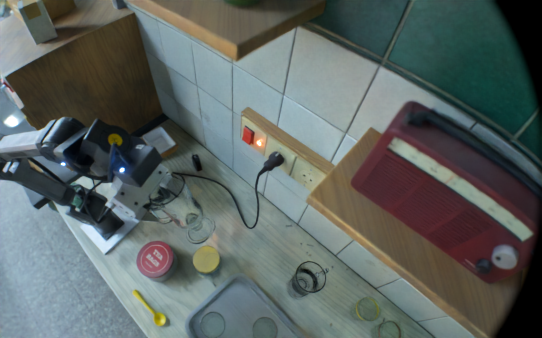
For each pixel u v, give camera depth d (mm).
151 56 884
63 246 1654
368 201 363
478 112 308
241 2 331
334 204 360
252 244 831
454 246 302
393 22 321
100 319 1426
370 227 342
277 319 710
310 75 470
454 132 259
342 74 422
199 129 971
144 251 741
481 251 275
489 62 264
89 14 775
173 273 770
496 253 247
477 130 317
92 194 733
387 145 287
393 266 322
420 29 302
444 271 308
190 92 842
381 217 350
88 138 410
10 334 1326
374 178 331
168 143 1016
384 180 322
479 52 267
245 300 737
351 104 445
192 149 1035
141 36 846
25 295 1466
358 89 418
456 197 262
